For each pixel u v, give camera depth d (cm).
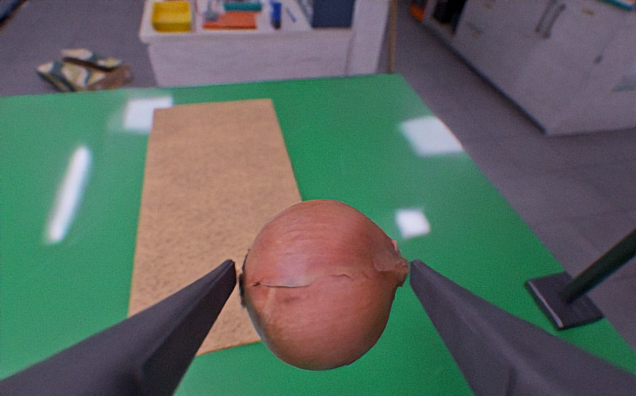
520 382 6.8
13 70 232.1
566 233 166.7
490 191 52.4
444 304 10.6
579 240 164.3
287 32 115.0
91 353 7.3
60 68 217.3
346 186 50.9
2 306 35.2
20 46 255.7
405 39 317.0
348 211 14.3
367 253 13.0
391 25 135.2
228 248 41.6
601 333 37.9
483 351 8.0
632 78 203.8
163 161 51.3
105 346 7.6
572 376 6.5
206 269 39.5
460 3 314.1
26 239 40.9
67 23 288.7
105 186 47.5
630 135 231.6
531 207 177.3
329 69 128.6
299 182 50.8
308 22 120.8
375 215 47.4
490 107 243.7
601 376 6.5
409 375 33.5
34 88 219.2
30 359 32.1
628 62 193.5
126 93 63.7
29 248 40.1
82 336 33.8
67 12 304.2
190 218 44.3
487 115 236.0
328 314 12.0
